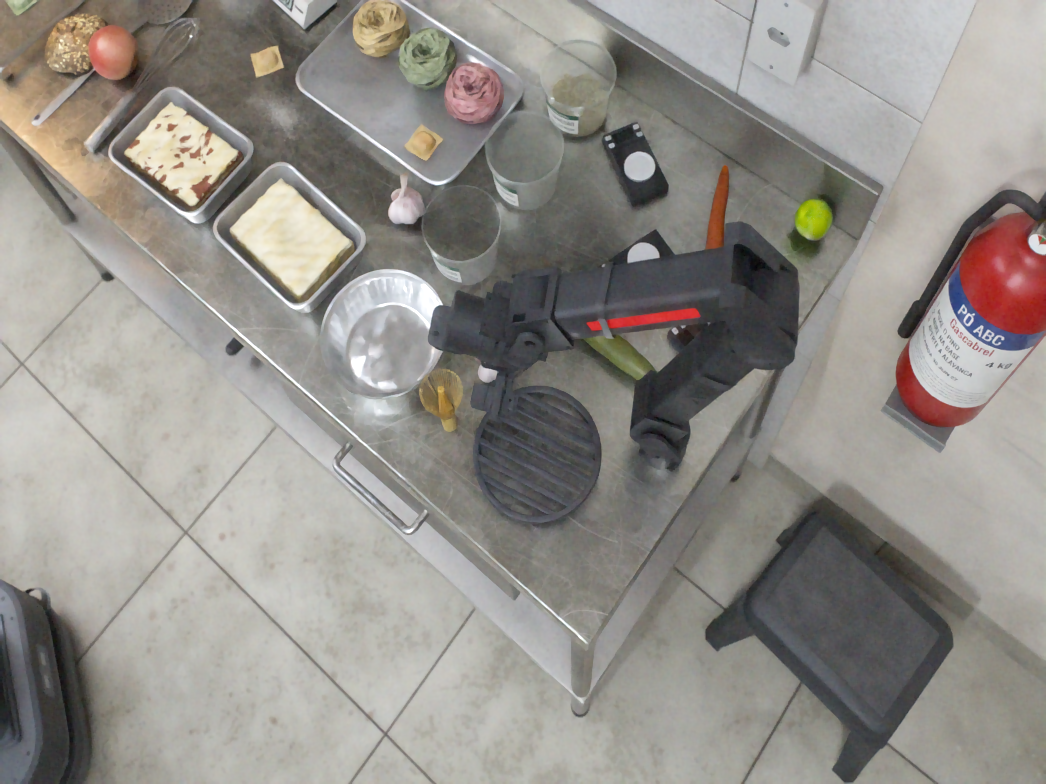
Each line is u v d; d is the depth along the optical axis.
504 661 2.024
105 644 2.085
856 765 1.810
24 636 1.847
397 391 1.265
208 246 1.419
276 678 2.036
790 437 1.976
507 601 1.836
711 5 1.272
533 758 1.944
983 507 1.665
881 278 1.431
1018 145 1.097
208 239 1.424
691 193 1.409
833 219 1.367
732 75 1.337
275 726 1.997
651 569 1.846
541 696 1.991
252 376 2.060
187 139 1.452
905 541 1.947
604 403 1.283
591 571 1.193
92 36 1.500
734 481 2.150
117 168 1.486
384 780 1.943
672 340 1.307
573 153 1.450
